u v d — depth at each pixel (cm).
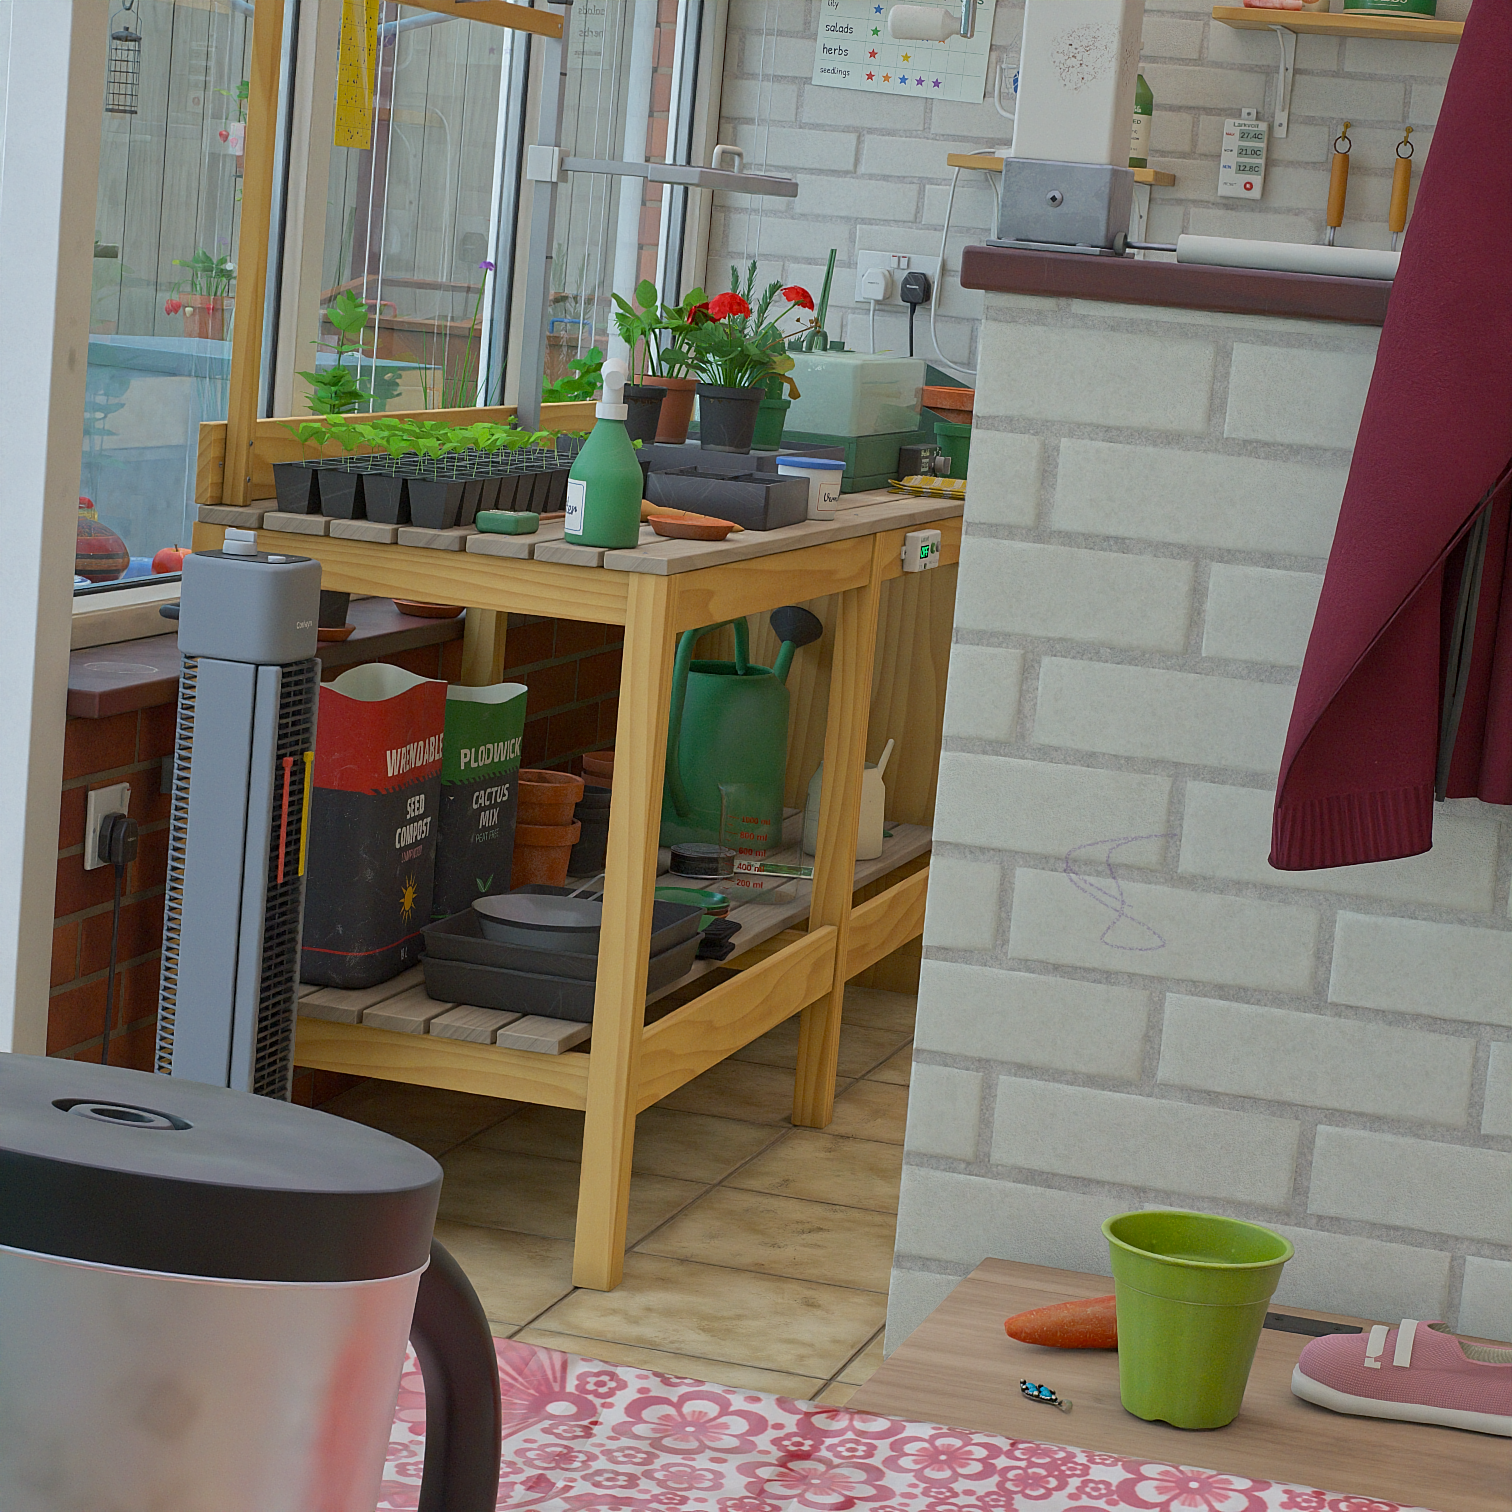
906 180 614.2
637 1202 434.8
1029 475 252.6
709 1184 446.6
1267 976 251.8
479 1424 81.2
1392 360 230.5
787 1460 119.6
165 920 388.5
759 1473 118.1
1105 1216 257.0
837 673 470.9
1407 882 248.3
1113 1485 118.3
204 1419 68.1
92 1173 67.0
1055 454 252.2
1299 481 247.5
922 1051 259.7
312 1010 403.0
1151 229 603.1
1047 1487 118.2
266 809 381.3
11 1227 67.0
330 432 398.0
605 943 392.8
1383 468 230.4
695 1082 498.6
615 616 389.6
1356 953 249.7
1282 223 596.9
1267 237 597.9
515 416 487.5
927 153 612.4
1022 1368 232.4
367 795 407.0
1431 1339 227.3
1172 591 250.7
